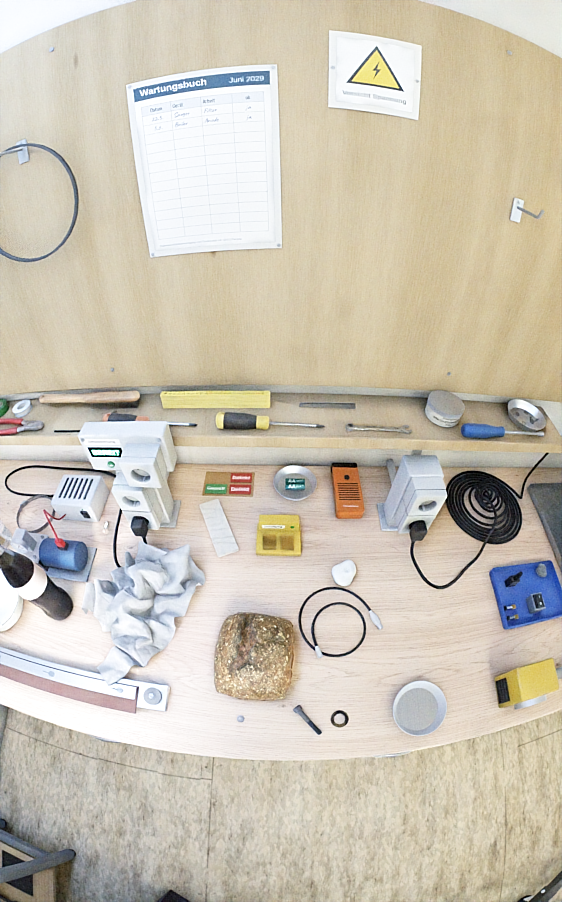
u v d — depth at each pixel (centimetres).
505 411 75.3
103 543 79.9
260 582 73.8
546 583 67.9
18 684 54.5
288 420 72.8
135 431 63.6
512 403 75.7
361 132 39.3
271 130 39.9
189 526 83.7
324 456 94.2
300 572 75.3
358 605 69.5
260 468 96.0
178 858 76.9
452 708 52.6
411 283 57.7
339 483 88.0
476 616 65.3
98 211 48.8
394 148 40.5
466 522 81.5
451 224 48.6
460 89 30.4
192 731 52.3
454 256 52.8
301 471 94.0
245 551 79.1
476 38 21.9
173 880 68.7
